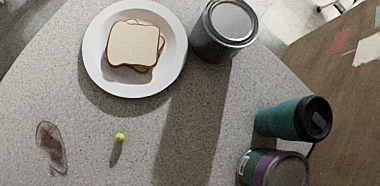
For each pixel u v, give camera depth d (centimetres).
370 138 37.3
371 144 35.9
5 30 103.4
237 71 49.7
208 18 37.1
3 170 34.7
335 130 50.9
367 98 45.7
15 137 36.8
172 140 44.4
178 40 46.3
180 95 46.1
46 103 39.8
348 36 73.3
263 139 48.6
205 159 45.2
